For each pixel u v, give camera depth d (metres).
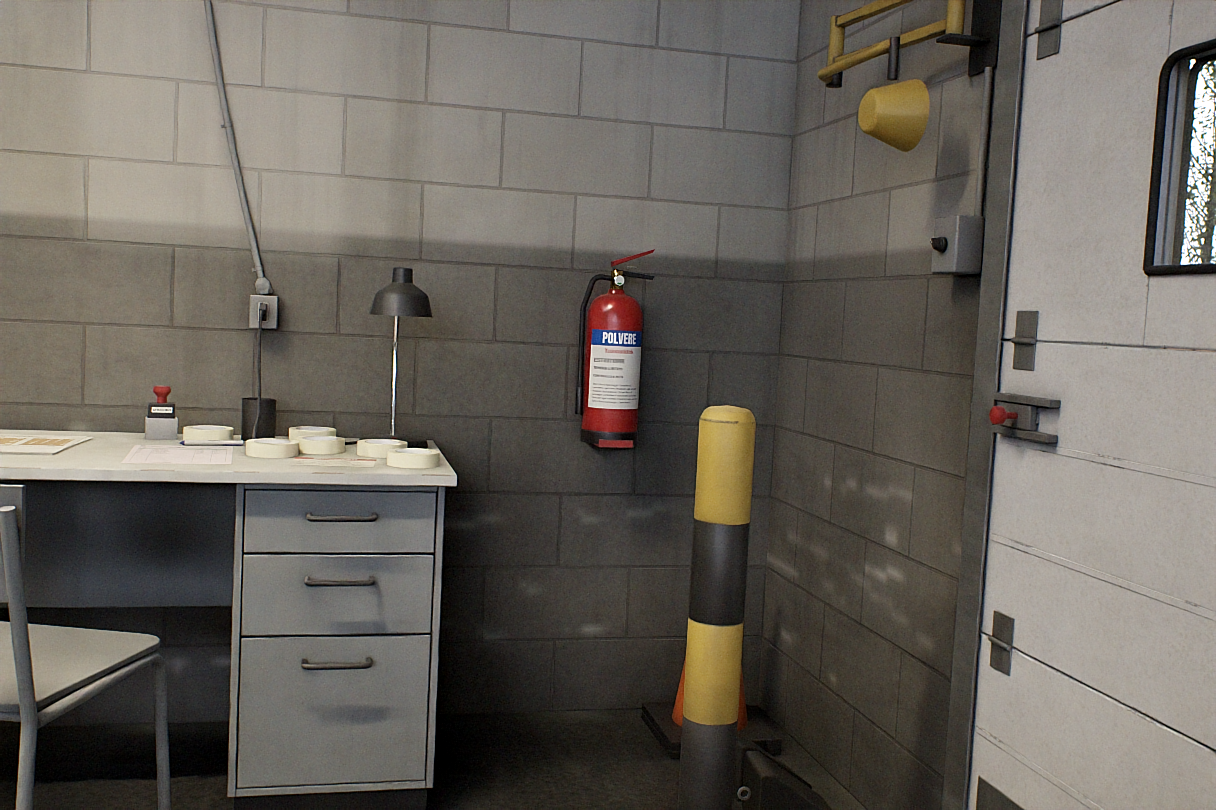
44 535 2.727
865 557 2.640
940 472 2.327
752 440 2.019
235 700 2.339
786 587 3.089
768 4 3.101
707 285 3.128
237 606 2.325
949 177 2.331
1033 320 1.924
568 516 3.094
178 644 2.894
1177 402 1.594
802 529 2.997
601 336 2.916
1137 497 1.667
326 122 2.869
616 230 3.058
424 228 2.945
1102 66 1.776
